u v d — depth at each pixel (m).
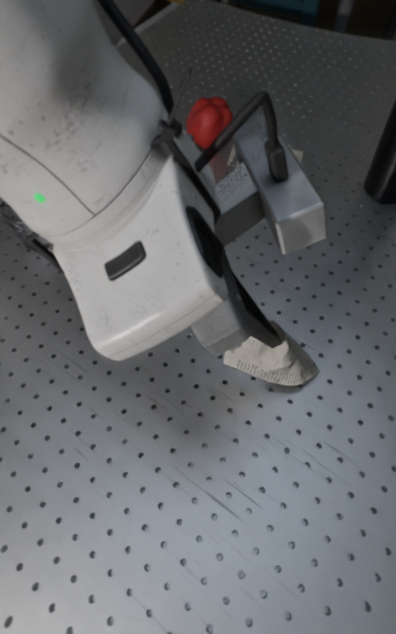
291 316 0.491
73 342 0.487
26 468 0.407
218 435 0.415
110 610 0.338
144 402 0.439
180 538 0.365
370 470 0.388
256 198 0.201
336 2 1.676
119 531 0.371
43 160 0.134
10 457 0.414
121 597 0.342
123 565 0.355
